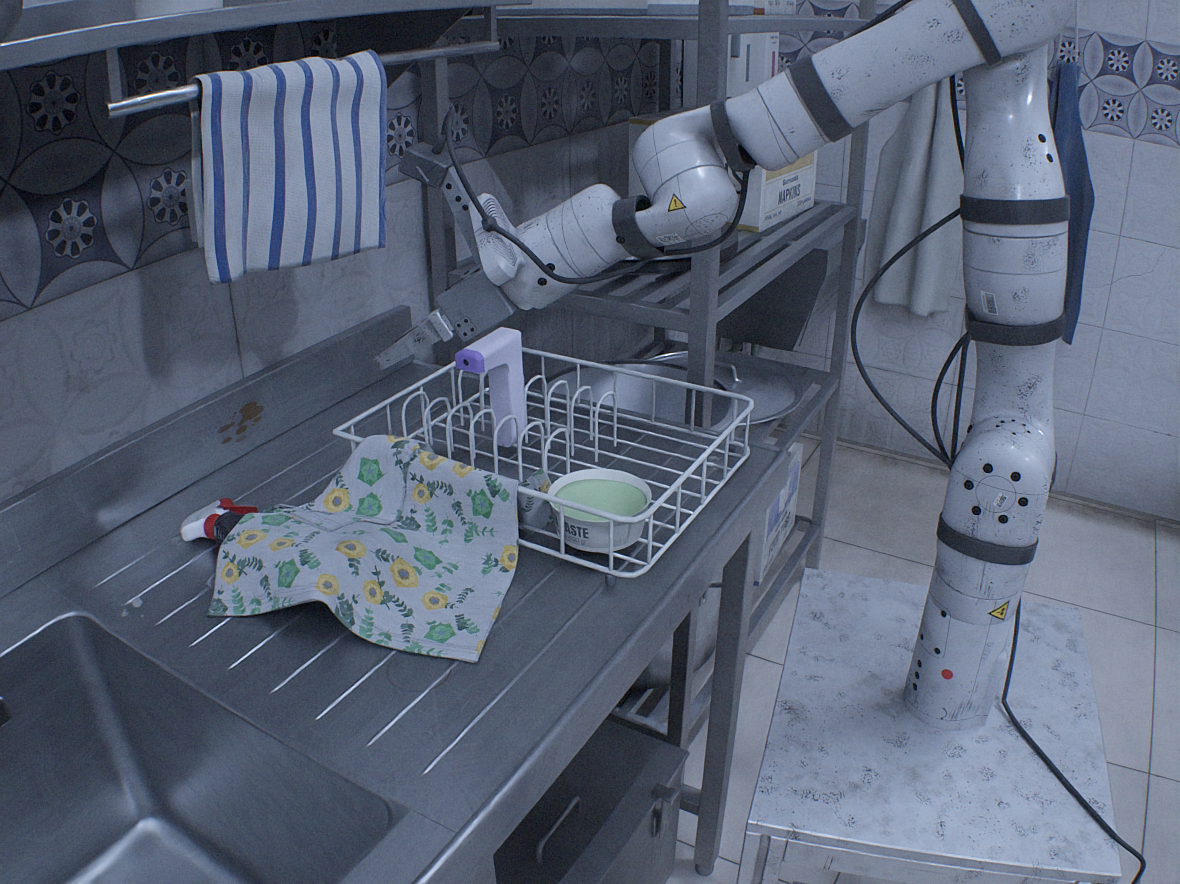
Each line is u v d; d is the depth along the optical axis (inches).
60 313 37.86
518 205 68.73
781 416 77.45
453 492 40.30
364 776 28.85
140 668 34.68
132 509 42.79
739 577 51.23
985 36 24.13
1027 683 37.22
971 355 112.29
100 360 40.48
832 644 40.29
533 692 32.67
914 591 43.62
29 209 35.04
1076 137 92.35
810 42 106.37
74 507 39.59
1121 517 107.19
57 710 36.16
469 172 62.50
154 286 42.33
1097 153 94.04
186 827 40.71
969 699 34.25
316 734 30.51
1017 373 30.49
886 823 31.00
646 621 35.97
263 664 33.72
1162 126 88.61
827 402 86.97
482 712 31.65
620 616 36.62
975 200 27.48
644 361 75.32
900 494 113.54
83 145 36.61
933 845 29.89
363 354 55.85
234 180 31.95
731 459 48.26
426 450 43.59
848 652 39.75
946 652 33.67
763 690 82.50
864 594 43.54
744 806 70.22
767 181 67.87
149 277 41.93
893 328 116.42
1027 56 26.60
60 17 32.86
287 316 50.96
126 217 39.82
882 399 33.13
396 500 41.50
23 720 34.51
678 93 88.06
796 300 94.88
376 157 37.98
